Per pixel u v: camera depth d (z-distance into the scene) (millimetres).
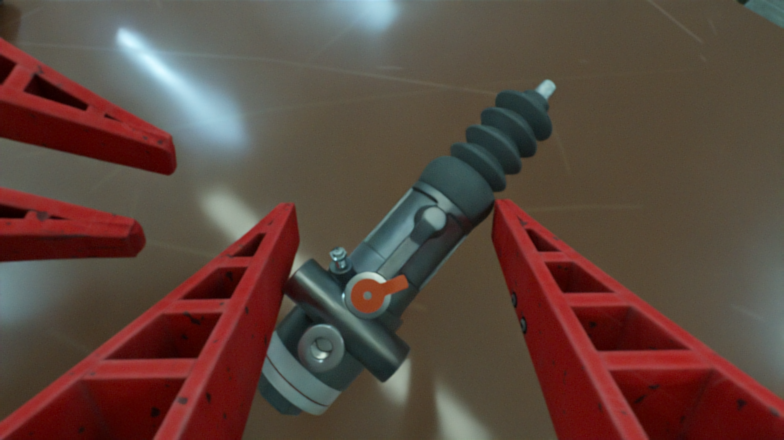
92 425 64
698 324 214
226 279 88
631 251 228
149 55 259
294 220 113
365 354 95
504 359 201
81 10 269
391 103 256
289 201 226
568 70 276
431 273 115
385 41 276
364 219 225
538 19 293
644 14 302
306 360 94
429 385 195
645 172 249
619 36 292
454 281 215
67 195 220
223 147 237
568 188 241
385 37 277
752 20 307
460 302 211
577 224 232
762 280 226
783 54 295
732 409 60
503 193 237
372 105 255
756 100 277
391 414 189
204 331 76
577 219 233
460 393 194
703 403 64
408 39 278
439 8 291
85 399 62
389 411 189
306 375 101
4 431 53
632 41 290
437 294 212
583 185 242
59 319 195
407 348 98
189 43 265
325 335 95
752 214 242
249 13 278
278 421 185
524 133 115
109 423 66
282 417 185
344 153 240
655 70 281
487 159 112
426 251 109
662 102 271
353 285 97
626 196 241
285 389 100
